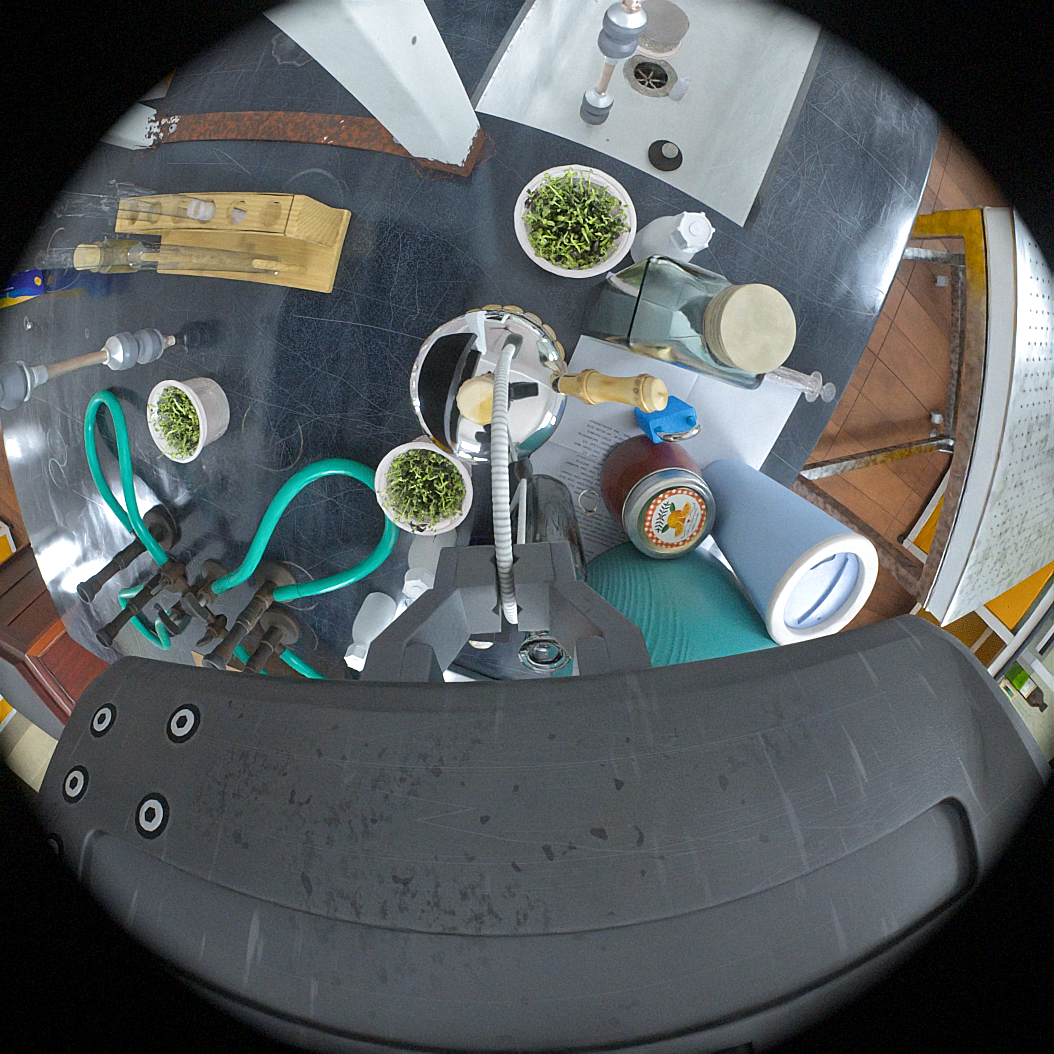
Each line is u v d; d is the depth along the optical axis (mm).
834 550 190
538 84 285
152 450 325
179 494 353
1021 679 661
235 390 302
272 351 287
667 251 255
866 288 250
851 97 154
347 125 193
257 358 289
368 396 312
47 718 504
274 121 180
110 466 331
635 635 74
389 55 83
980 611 823
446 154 186
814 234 234
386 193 230
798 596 213
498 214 243
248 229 180
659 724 51
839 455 1164
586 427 328
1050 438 312
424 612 82
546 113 321
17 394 113
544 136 211
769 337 109
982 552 427
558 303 278
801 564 193
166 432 276
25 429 288
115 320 248
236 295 259
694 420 265
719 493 302
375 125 196
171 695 52
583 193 206
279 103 174
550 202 204
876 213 212
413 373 214
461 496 313
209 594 345
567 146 215
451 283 270
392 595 417
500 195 236
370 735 51
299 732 50
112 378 279
